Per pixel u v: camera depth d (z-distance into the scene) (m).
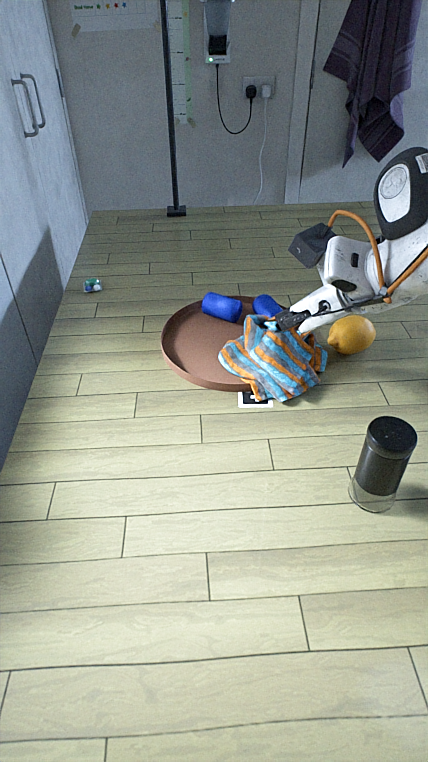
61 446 0.751
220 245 1.291
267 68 1.757
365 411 0.801
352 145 1.848
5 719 0.477
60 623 0.546
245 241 1.308
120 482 0.696
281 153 1.958
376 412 0.799
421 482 0.689
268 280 1.142
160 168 1.969
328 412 0.800
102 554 0.611
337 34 1.704
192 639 0.531
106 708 0.483
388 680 0.498
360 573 0.587
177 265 1.207
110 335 0.978
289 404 0.816
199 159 1.955
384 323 0.998
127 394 0.841
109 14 1.625
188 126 1.871
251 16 1.652
